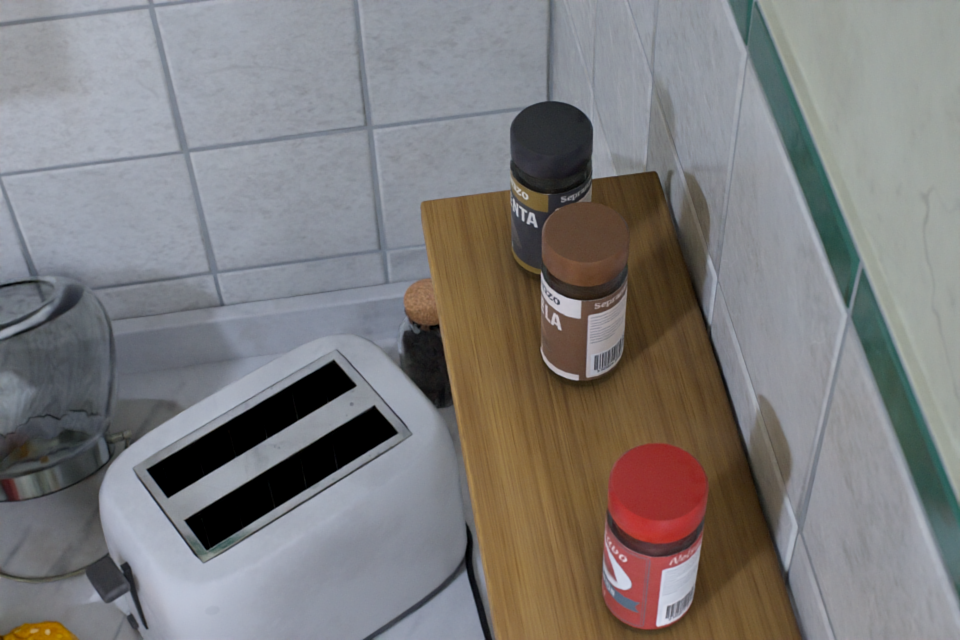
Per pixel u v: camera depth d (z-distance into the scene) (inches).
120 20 48.04
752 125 28.38
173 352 58.84
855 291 24.00
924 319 21.97
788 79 25.98
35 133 50.91
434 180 55.21
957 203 20.23
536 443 32.16
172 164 52.80
